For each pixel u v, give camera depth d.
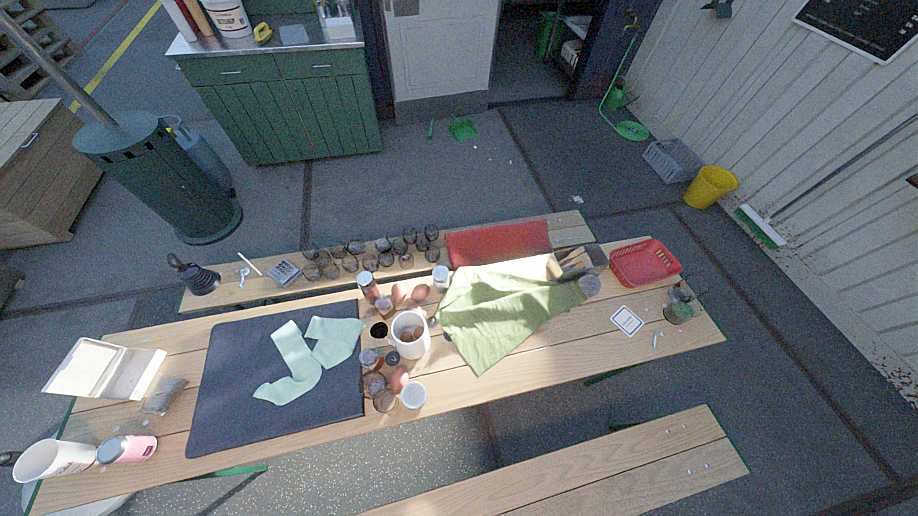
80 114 2.935
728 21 2.261
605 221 2.390
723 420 1.627
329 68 2.060
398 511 1.017
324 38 1.973
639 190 2.600
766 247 2.255
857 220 1.794
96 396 0.882
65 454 0.739
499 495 1.049
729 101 2.345
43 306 1.854
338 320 1.067
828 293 1.960
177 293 1.931
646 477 1.091
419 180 2.579
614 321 1.100
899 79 1.552
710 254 2.243
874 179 1.692
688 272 2.148
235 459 0.838
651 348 1.051
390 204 2.415
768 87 2.083
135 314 1.846
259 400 0.919
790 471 1.509
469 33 2.505
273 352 0.999
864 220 1.767
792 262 2.117
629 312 1.122
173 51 1.811
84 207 2.296
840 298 1.910
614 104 3.231
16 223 1.890
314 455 1.481
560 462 1.108
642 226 2.374
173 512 1.348
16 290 1.906
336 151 2.602
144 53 3.644
